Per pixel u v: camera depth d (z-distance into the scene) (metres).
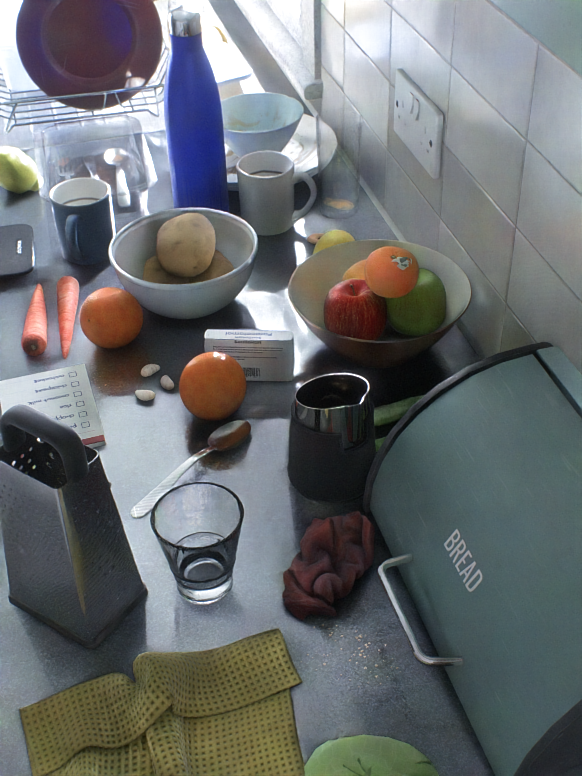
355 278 1.285
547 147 1.028
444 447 0.978
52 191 1.443
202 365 1.167
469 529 0.916
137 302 1.302
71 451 0.863
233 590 1.018
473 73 1.163
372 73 1.494
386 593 0.943
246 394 1.246
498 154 1.140
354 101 1.602
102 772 0.866
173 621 0.991
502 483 0.915
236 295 1.340
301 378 1.266
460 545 0.918
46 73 1.763
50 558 0.928
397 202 1.496
